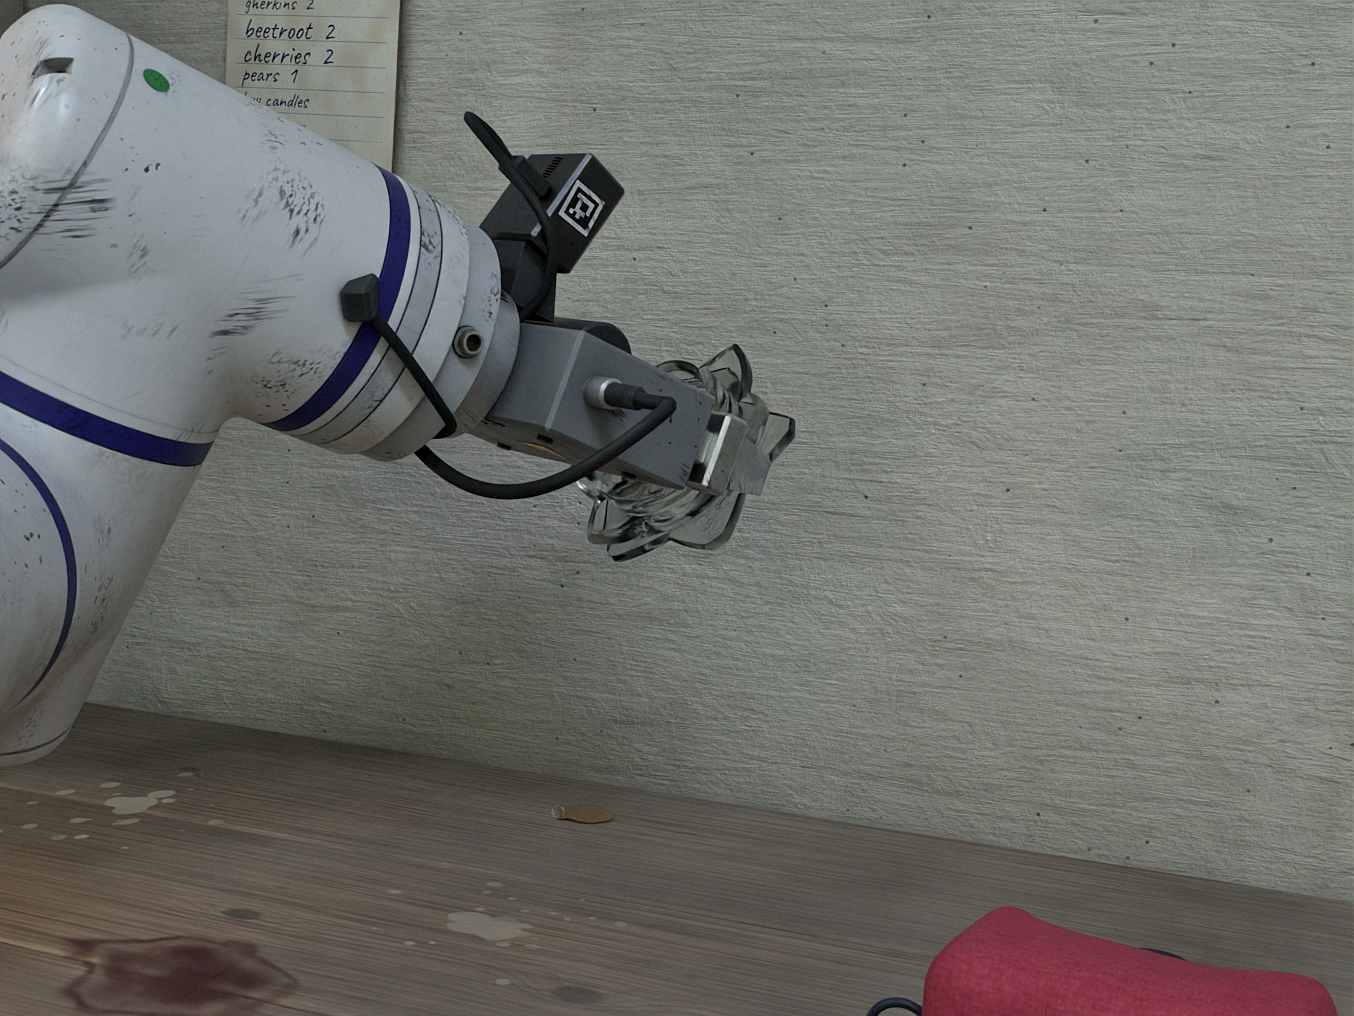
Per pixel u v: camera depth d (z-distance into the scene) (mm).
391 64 855
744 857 735
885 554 798
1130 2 729
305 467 907
